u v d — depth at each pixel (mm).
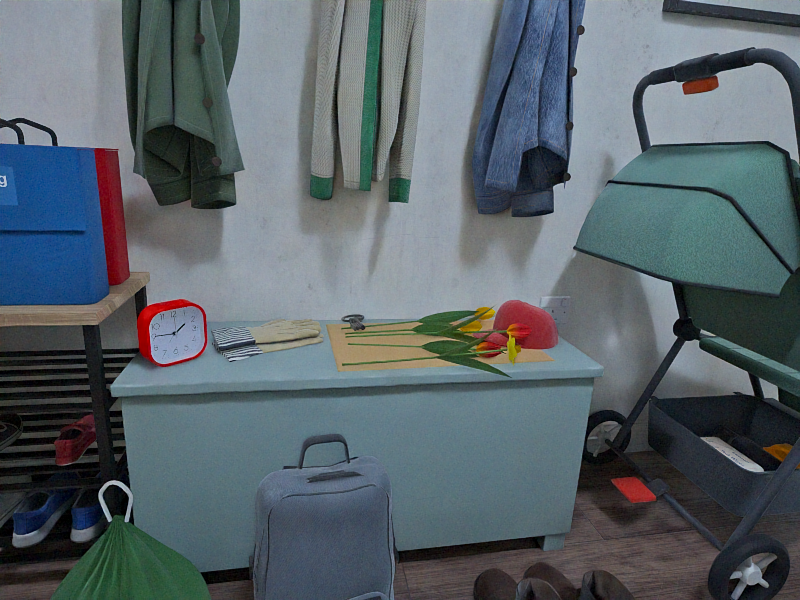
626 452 1521
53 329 1128
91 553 752
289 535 749
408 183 1061
